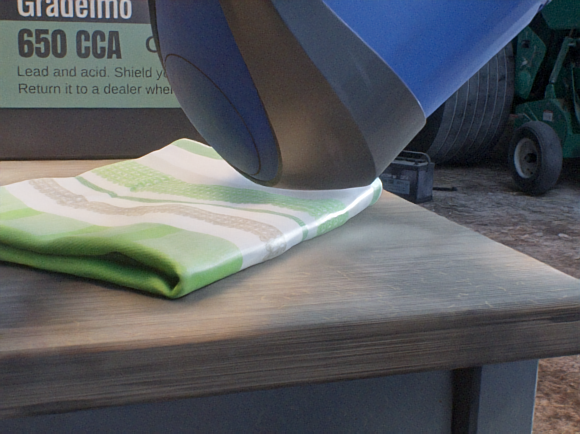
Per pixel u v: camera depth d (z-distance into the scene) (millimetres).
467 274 404
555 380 2172
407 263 420
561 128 4723
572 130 4696
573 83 4680
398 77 249
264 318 335
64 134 702
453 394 403
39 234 390
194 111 273
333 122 244
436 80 264
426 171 4380
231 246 381
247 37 231
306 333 331
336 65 236
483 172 5414
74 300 350
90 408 311
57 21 681
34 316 330
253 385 329
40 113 693
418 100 264
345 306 352
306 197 502
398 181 4406
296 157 256
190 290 352
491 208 4300
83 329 317
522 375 397
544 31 5533
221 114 258
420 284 386
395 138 263
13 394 300
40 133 696
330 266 411
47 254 382
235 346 323
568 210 4301
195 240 377
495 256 438
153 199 484
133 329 319
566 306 369
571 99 4873
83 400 308
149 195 491
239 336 323
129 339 311
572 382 2162
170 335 316
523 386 398
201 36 244
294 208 457
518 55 5120
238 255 381
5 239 388
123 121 712
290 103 241
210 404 363
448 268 413
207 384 323
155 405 355
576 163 5905
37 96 689
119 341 309
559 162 4514
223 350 322
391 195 594
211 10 235
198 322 328
